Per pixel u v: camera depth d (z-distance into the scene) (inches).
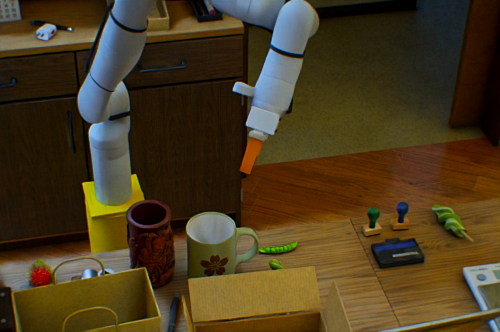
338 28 176.94
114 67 81.79
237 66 116.32
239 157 124.99
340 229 81.40
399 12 181.80
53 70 111.51
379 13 181.45
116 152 90.54
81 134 117.78
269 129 72.79
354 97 159.08
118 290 63.78
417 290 75.77
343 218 135.11
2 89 111.68
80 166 120.70
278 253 79.03
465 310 74.10
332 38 174.10
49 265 77.79
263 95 72.83
